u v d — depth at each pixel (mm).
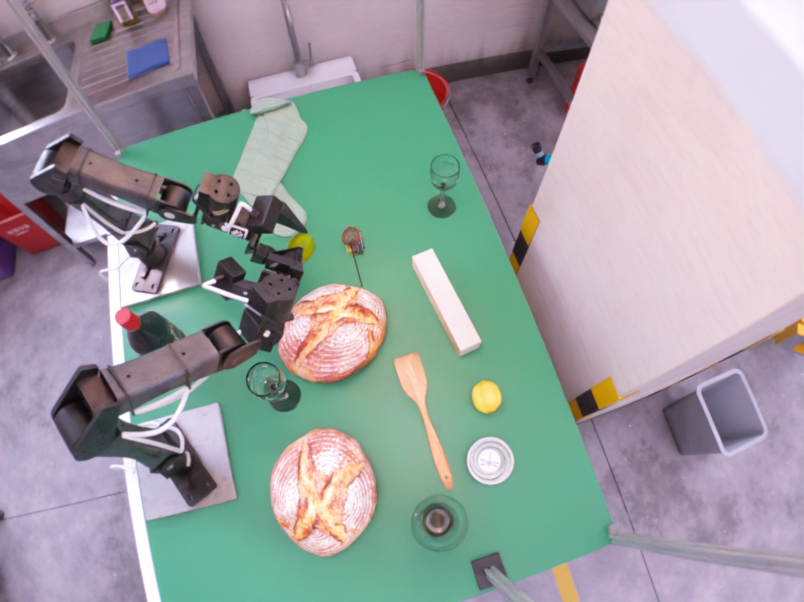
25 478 1713
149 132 1519
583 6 1821
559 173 969
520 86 2468
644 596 1559
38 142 1361
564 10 1871
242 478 966
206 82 2005
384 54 2185
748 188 502
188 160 1278
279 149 1270
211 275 1142
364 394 1033
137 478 964
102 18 1516
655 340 795
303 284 1131
